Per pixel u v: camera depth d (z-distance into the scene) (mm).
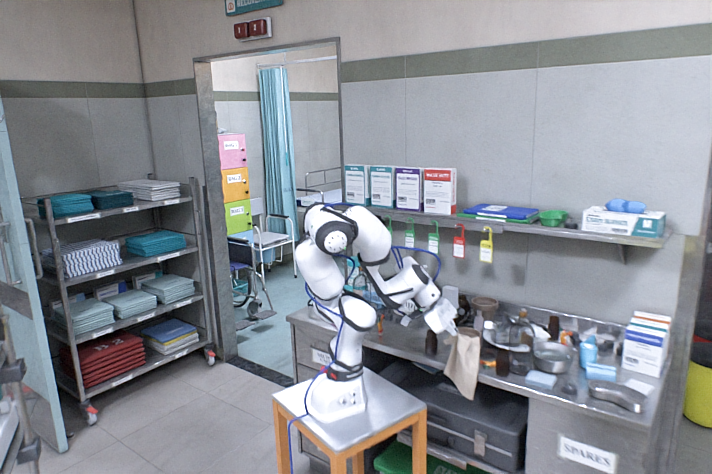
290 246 6153
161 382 3445
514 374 1758
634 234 1692
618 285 1943
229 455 2683
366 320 1599
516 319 2077
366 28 2391
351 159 2601
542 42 1926
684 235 1776
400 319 2197
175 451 2730
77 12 3192
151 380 3476
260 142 5570
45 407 2718
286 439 1859
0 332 1354
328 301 1659
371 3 2347
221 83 5074
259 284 5367
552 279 2095
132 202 3117
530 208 2045
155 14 3349
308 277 1556
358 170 2374
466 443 1889
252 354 3805
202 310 3739
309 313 2351
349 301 1646
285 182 5485
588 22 1824
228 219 4742
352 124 2551
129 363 3213
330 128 6477
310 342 2316
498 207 2084
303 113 6052
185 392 3311
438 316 1735
